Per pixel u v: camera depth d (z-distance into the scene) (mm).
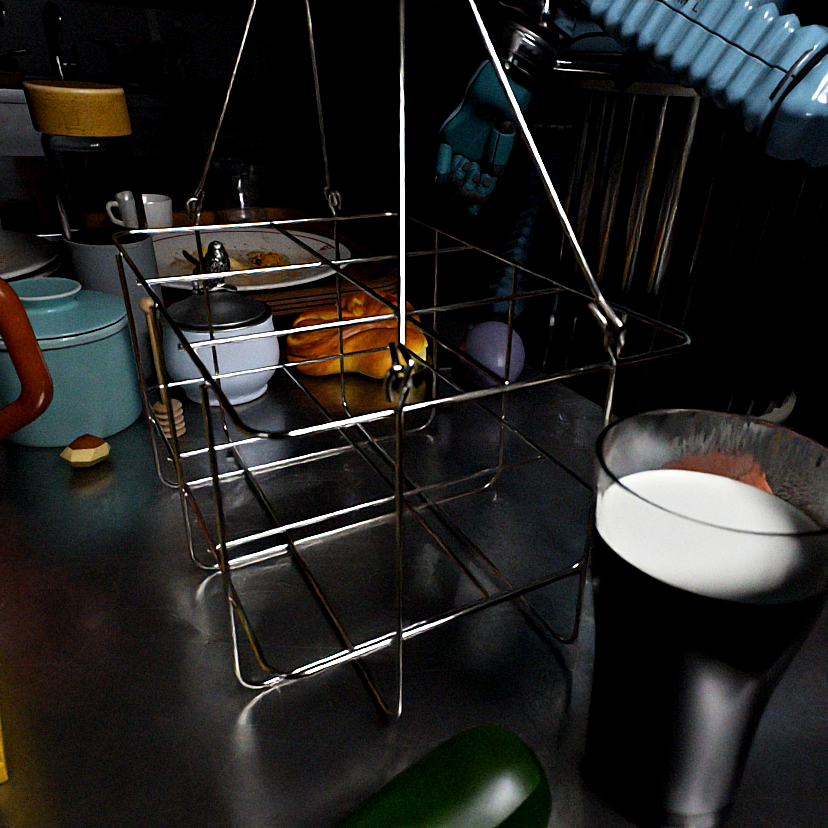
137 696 354
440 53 3544
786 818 311
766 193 828
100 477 521
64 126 563
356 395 648
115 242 449
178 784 315
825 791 322
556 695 357
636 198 806
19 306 430
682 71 545
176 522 475
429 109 3894
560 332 940
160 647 381
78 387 542
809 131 510
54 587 421
